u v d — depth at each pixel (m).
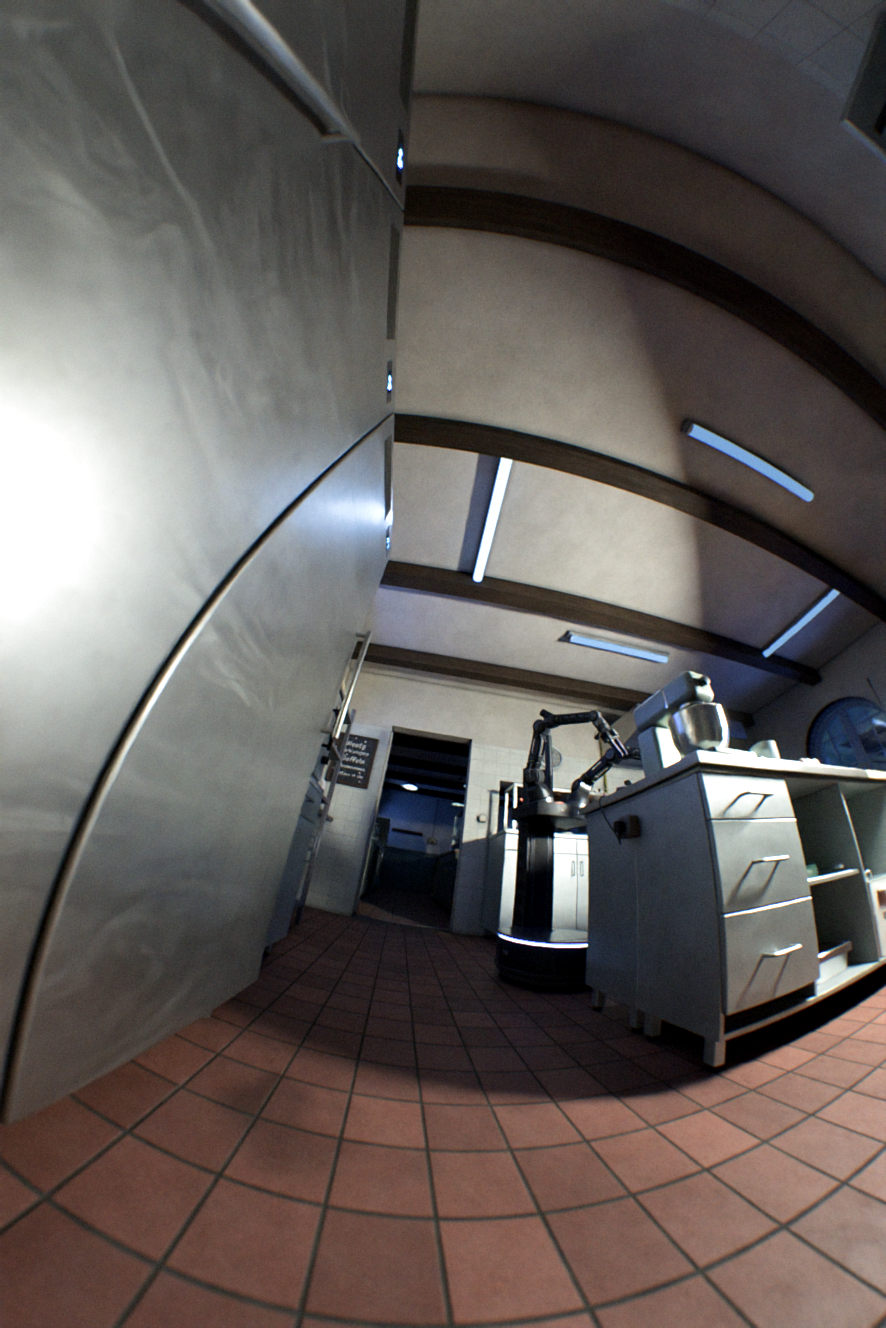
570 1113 0.330
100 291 0.099
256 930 0.613
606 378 1.234
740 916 0.531
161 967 0.296
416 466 1.875
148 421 0.207
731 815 0.689
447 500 2.052
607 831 1.170
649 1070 0.427
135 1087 0.208
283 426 0.434
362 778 3.233
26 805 0.155
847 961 0.479
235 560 0.422
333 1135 0.257
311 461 0.565
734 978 0.444
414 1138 0.276
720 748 0.824
